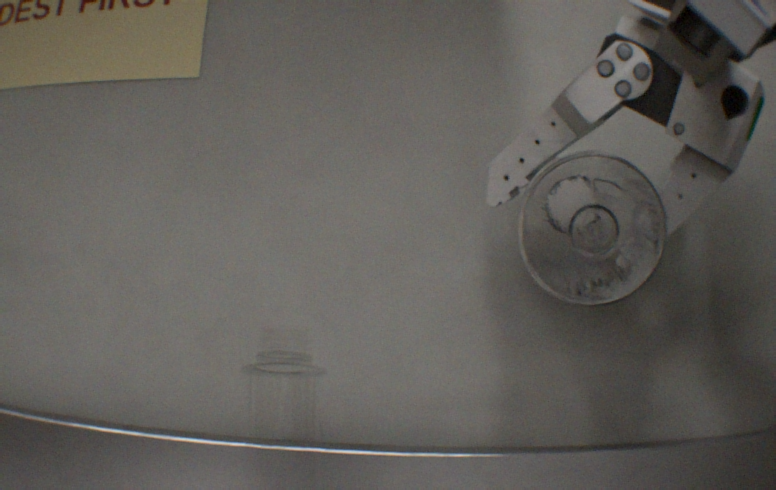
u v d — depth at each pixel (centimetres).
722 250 33.1
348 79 33.5
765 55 33.5
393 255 33.1
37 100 33.6
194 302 33.1
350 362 33.0
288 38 33.6
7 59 33.6
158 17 33.6
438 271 33.1
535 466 30.9
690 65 22.0
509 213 33.2
